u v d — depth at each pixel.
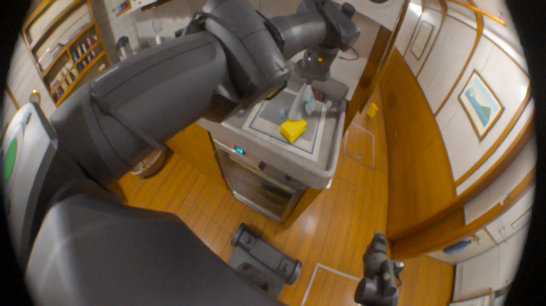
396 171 1.495
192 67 0.119
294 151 0.608
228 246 1.194
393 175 1.539
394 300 0.198
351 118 0.834
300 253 1.201
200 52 0.126
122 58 0.890
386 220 1.348
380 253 0.336
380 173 1.663
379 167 1.709
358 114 2.194
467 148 0.452
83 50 0.573
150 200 1.297
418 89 1.287
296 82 0.855
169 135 0.134
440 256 0.909
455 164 0.570
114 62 1.041
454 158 0.591
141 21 1.008
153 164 1.312
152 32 1.074
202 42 0.129
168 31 0.998
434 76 0.945
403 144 1.481
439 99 0.860
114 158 0.079
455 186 0.523
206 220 1.288
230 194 1.438
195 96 0.130
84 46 0.526
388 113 2.124
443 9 0.530
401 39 1.861
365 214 1.392
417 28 1.262
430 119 1.000
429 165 0.912
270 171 0.724
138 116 0.089
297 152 0.606
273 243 1.239
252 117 0.685
